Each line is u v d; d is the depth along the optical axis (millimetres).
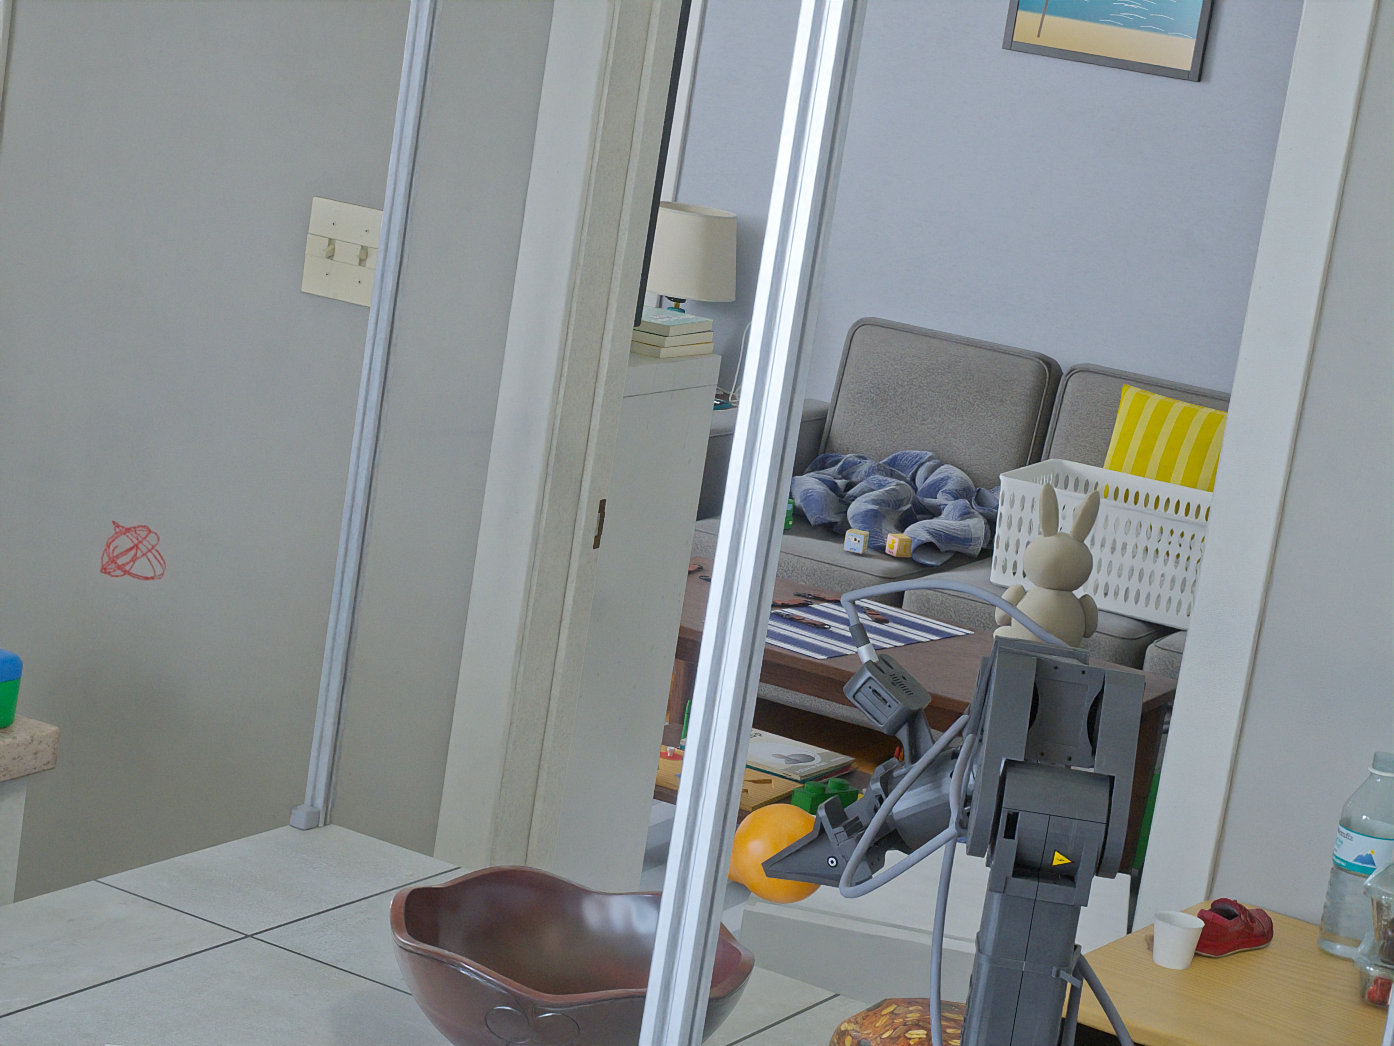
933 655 5659
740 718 1342
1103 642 6240
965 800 2138
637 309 3970
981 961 1843
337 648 2857
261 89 3833
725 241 7337
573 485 3750
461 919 2443
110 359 3977
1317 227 3237
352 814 3875
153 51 3901
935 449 7052
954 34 7228
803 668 5494
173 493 3952
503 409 3702
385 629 3827
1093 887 4305
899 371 7088
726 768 1335
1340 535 3274
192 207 3896
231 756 3950
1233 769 3352
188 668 3968
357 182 3783
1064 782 1831
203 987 2451
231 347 3890
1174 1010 2969
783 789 5788
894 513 6689
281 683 3905
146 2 3898
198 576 3947
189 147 3890
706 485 6765
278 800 3924
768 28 7440
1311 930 3285
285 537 3881
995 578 6443
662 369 4055
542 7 3644
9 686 2748
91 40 3942
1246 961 3149
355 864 2798
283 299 3848
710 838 1340
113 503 3996
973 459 7002
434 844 3824
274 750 3919
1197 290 7023
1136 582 6317
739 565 1326
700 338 4170
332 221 3798
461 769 3777
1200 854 3361
